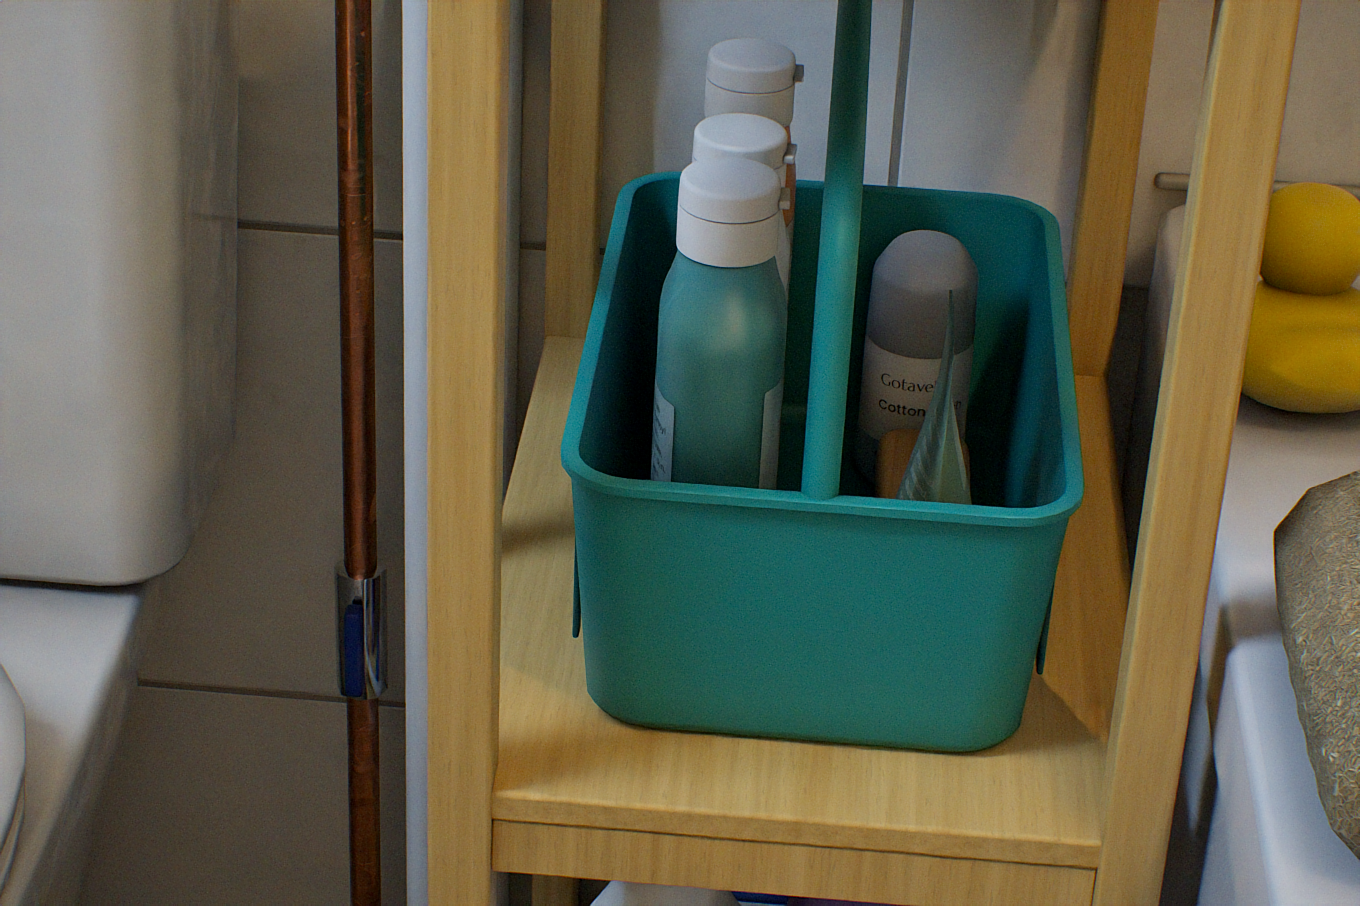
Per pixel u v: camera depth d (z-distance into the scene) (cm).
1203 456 87.0
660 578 95.1
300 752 140.1
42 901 104.1
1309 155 120.7
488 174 84.2
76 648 112.6
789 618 95.6
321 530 133.7
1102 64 116.7
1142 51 116.3
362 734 131.1
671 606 95.7
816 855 95.9
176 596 136.2
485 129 83.5
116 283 108.3
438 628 92.3
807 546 93.9
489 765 94.8
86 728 108.3
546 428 117.6
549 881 139.6
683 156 123.0
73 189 106.1
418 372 103.1
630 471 112.8
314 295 127.7
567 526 110.8
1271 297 104.0
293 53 122.0
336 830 142.3
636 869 96.8
